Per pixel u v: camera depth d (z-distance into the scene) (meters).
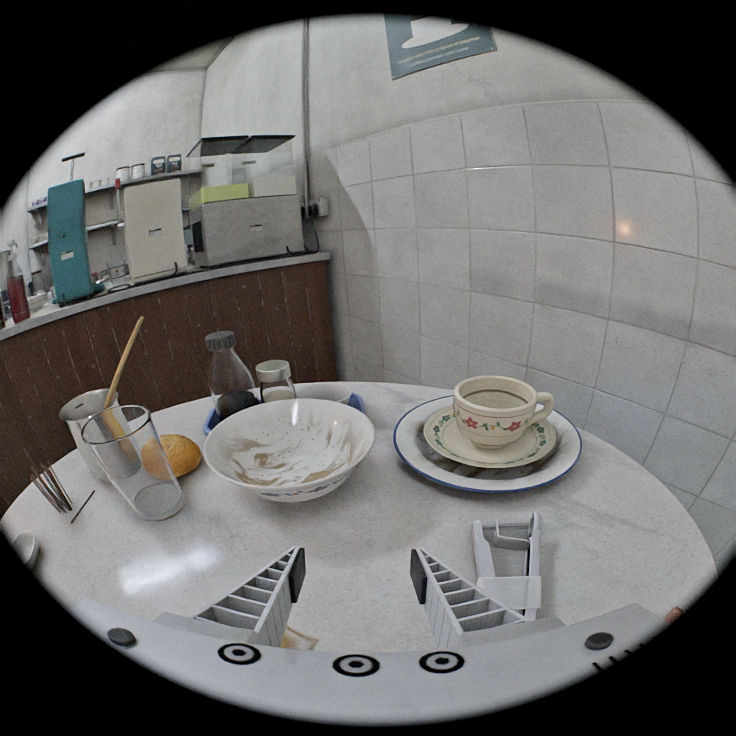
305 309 1.474
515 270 0.869
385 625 0.194
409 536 0.282
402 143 0.954
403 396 0.528
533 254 0.809
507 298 0.922
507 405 0.402
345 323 1.565
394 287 1.249
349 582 0.236
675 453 0.647
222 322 1.281
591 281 0.717
